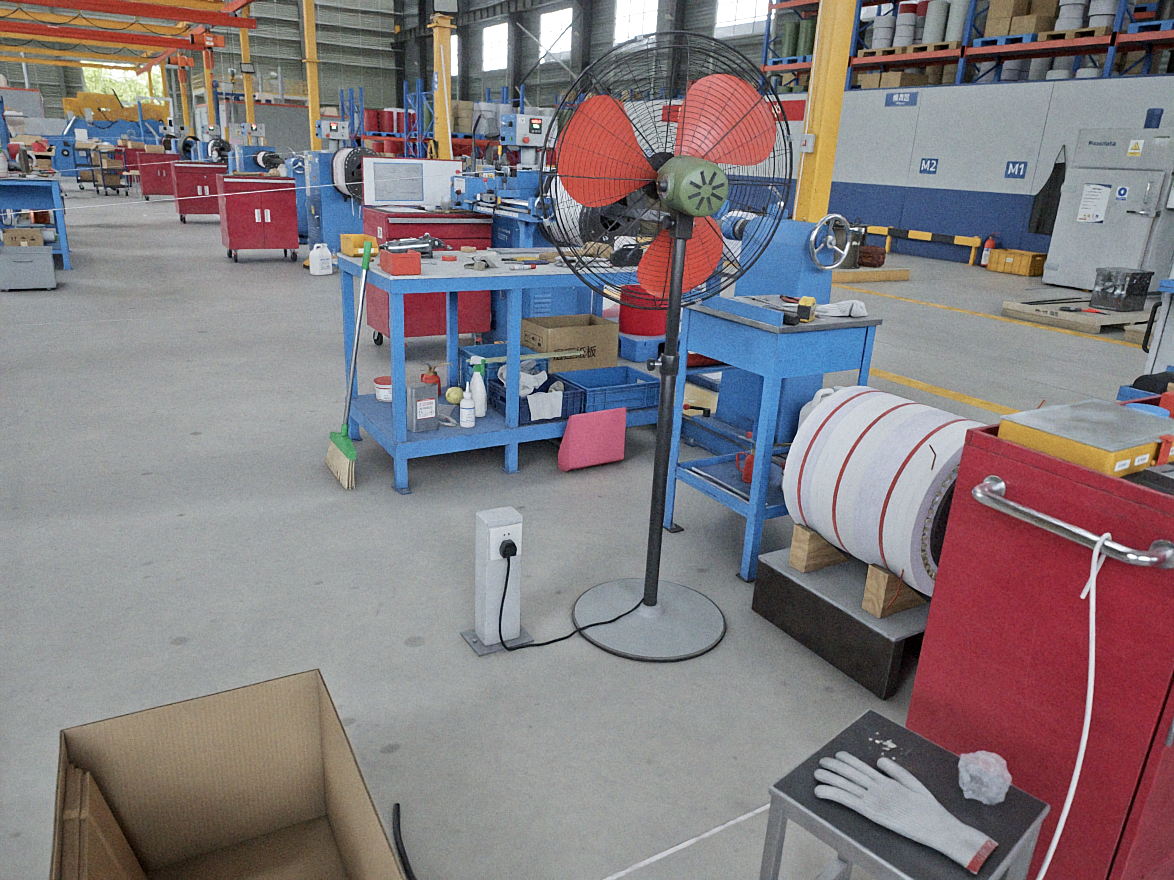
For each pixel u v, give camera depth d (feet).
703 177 5.975
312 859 4.890
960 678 4.754
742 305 7.907
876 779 3.689
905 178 41.817
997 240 38.062
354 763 4.157
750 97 6.466
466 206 15.325
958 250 39.809
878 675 6.652
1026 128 36.268
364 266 9.897
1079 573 4.075
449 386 12.412
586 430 10.963
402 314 9.570
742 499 8.557
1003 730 4.552
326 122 28.265
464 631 7.281
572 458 10.967
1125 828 4.041
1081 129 31.339
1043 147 35.744
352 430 11.827
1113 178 30.342
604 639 7.213
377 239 16.126
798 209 16.533
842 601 6.976
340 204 28.836
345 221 29.095
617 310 20.341
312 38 46.119
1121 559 3.687
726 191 6.074
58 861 3.595
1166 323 6.641
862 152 43.863
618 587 8.083
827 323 7.830
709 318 8.423
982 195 38.408
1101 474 3.927
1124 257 30.363
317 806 5.169
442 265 10.394
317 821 5.164
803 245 10.527
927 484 6.258
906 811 3.491
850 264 31.190
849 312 8.198
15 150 34.815
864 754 3.908
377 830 3.826
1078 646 4.125
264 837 5.026
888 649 6.530
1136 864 4.124
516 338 10.420
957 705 4.794
